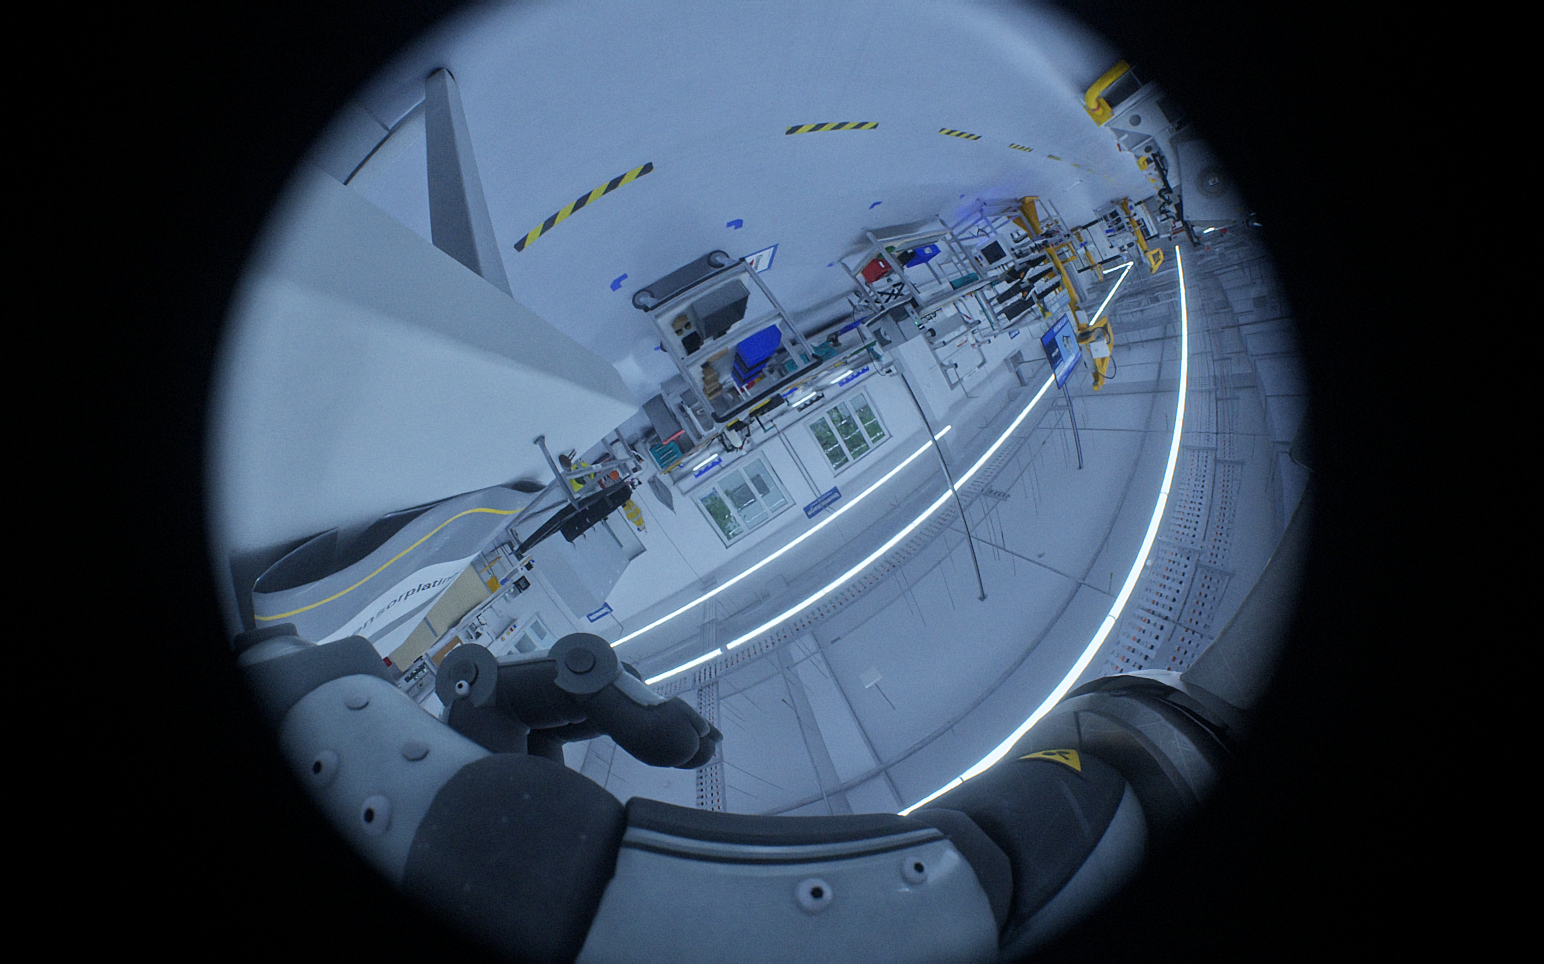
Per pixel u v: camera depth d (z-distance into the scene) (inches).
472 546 5.08
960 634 118.07
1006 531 153.60
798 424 267.80
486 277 4.46
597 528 177.52
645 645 271.04
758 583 277.59
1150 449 79.06
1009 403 294.64
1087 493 112.58
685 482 261.14
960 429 289.86
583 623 260.92
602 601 134.54
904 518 209.99
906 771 67.24
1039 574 107.14
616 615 264.50
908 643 137.39
